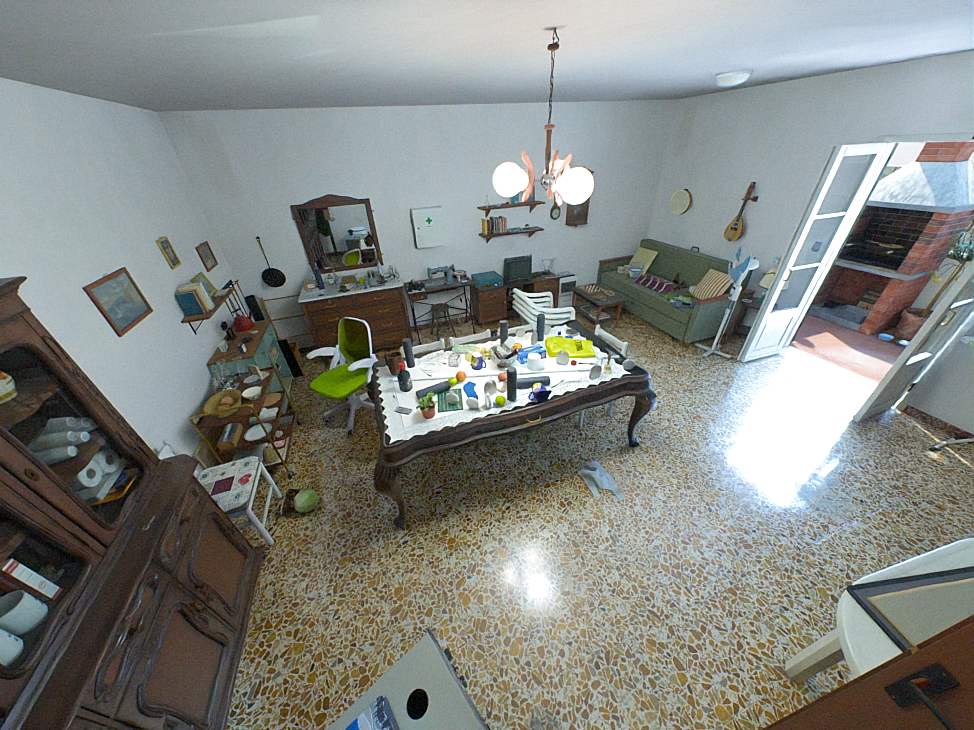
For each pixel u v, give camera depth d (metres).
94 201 2.082
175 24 1.158
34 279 1.609
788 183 3.556
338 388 3.023
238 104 2.894
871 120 2.902
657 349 4.222
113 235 2.173
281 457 2.684
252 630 1.912
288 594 2.061
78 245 1.895
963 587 1.306
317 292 3.937
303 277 4.117
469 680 1.688
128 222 2.339
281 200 3.656
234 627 1.761
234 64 1.682
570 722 1.549
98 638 1.079
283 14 1.128
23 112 1.749
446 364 2.713
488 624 1.882
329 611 1.973
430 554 2.222
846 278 4.687
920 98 2.634
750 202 3.942
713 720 1.533
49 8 0.993
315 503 2.496
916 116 2.671
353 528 2.403
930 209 3.569
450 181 4.117
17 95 1.738
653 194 5.152
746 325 4.299
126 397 1.982
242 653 1.825
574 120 4.233
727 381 3.612
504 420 2.196
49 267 1.696
